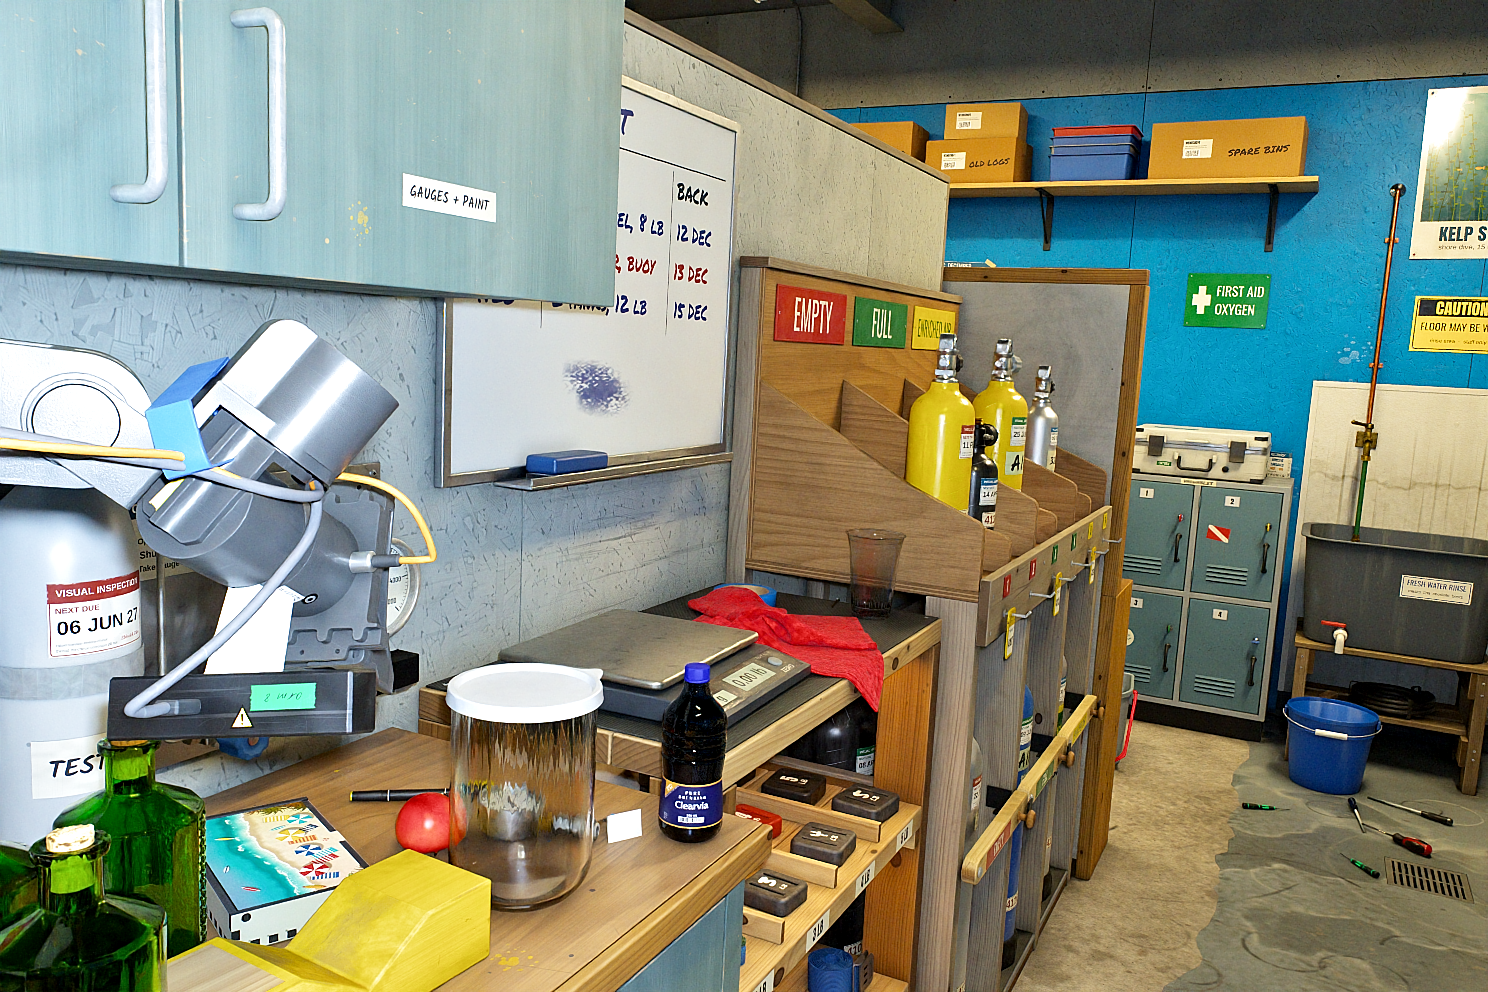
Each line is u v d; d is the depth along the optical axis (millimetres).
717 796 1069
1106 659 2951
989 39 4829
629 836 1073
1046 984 2517
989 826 2067
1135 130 4414
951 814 1912
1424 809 3644
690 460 1757
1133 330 2844
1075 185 4453
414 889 828
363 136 831
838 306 2267
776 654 1480
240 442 517
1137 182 4349
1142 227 4622
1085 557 2604
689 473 1919
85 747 883
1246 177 4178
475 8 921
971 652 1869
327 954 788
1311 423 4406
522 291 1012
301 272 794
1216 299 4519
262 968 718
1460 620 3765
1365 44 4212
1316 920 2870
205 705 535
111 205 668
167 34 688
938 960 1948
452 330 1342
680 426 1851
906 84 5011
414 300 1304
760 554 2031
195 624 1084
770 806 1797
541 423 1520
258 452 517
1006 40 4797
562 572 1620
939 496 1925
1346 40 4238
